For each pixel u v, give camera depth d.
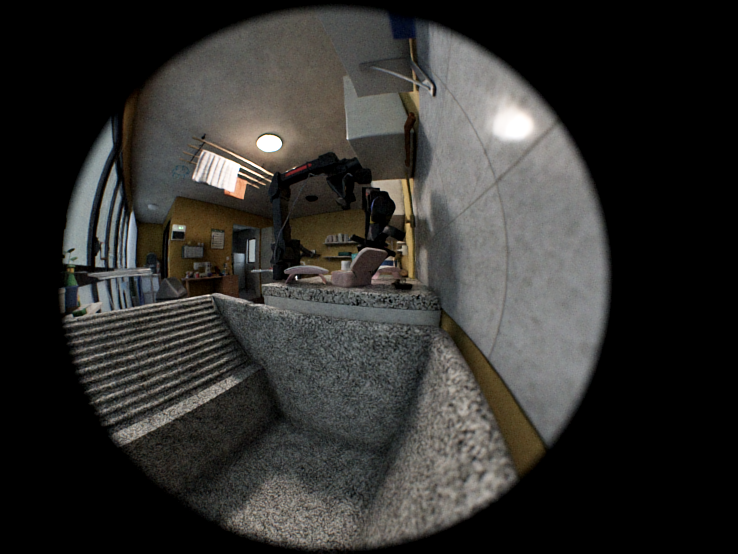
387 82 0.125
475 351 0.109
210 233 2.660
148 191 1.072
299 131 1.144
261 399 0.287
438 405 0.083
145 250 2.185
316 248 4.356
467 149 0.083
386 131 0.311
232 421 0.190
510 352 0.050
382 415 0.208
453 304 0.186
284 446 0.215
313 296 0.361
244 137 1.047
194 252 2.224
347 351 0.225
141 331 0.140
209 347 0.266
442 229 0.240
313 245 4.386
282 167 1.851
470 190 0.109
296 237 4.591
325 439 0.253
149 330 0.160
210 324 0.311
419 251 0.546
